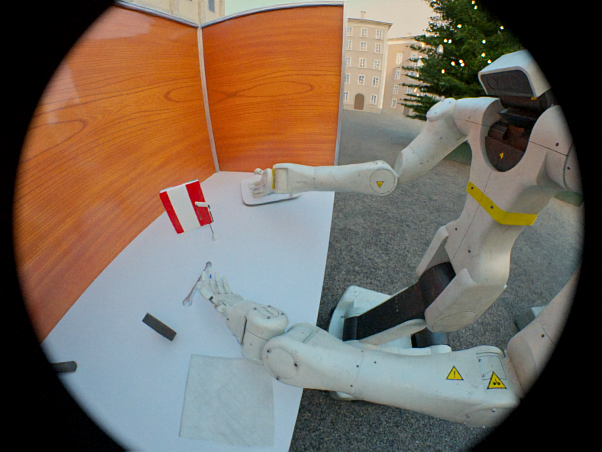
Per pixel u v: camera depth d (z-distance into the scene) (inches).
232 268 21.96
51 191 10.92
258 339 10.45
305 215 31.24
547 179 4.48
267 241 26.05
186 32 23.01
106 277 18.37
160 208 31.11
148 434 6.48
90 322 12.66
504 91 5.54
